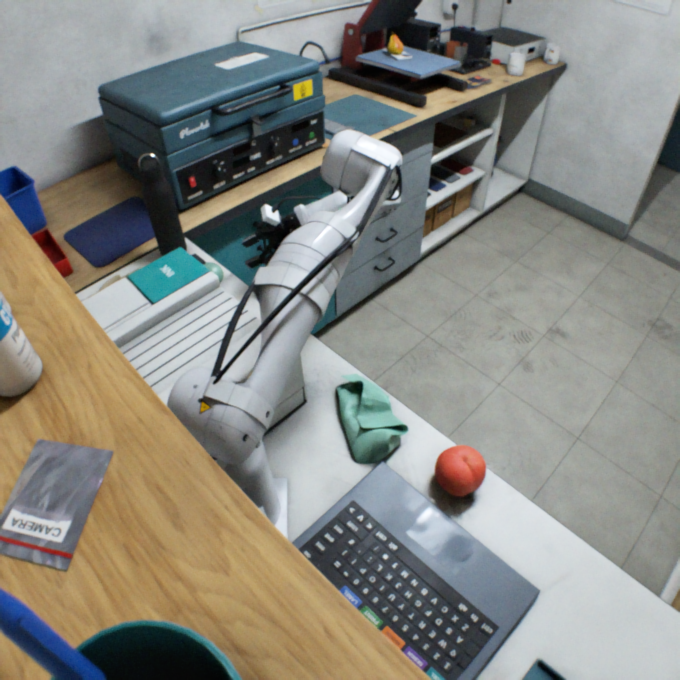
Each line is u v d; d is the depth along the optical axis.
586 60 2.336
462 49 2.177
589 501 1.692
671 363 2.127
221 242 1.499
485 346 2.218
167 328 0.859
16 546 0.252
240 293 1.140
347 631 0.228
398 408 0.919
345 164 0.682
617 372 2.099
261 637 0.226
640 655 0.604
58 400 0.325
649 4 1.936
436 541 0.728
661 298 2.433
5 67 1.233
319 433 0.885
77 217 1.394
